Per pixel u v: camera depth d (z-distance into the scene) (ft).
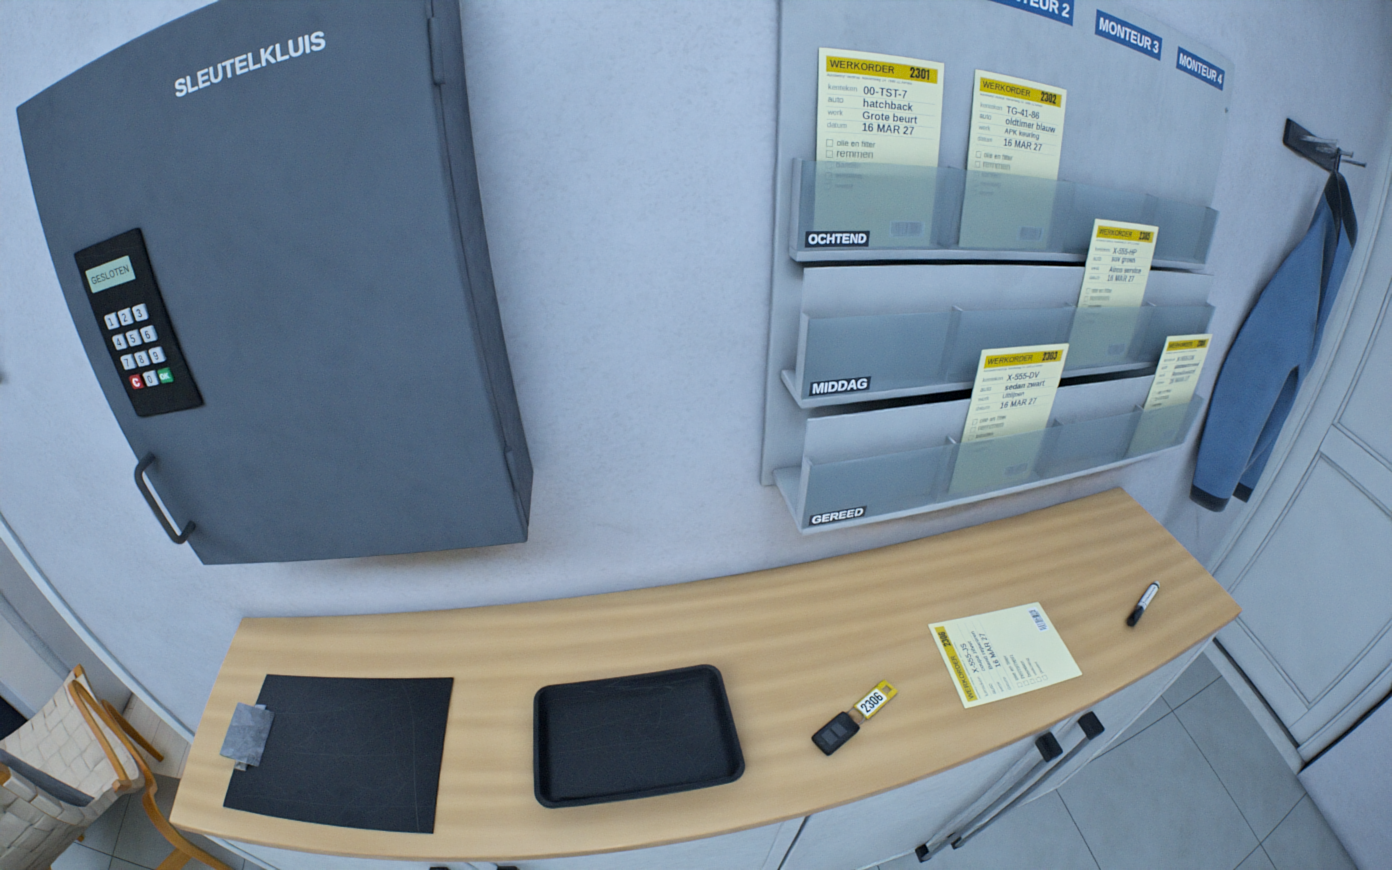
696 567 2.716
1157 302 2.134
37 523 1.709
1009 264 2.063
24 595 2.800
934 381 2.043
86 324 1.044
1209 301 2.504
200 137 0.930
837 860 2.824
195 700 2.720
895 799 2.096
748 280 1.941
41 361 1.352
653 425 2.200
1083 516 3.030
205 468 1.408
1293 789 2.887
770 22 1.462
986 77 1.609
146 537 1.950
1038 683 2.093
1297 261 2.235
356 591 2.390
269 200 1.074
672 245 1.818
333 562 2.264
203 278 1.117
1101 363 2.207
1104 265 1.949
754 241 1.865
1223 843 2.791
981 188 1.774
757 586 2.721
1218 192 2.089
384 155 1.102
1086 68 1.625
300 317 1.254
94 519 1.813
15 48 0.708
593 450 2.209
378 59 0.977
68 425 1.538
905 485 2.067
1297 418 3.768
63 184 0.818
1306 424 3.689
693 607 2.612
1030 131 1.735
